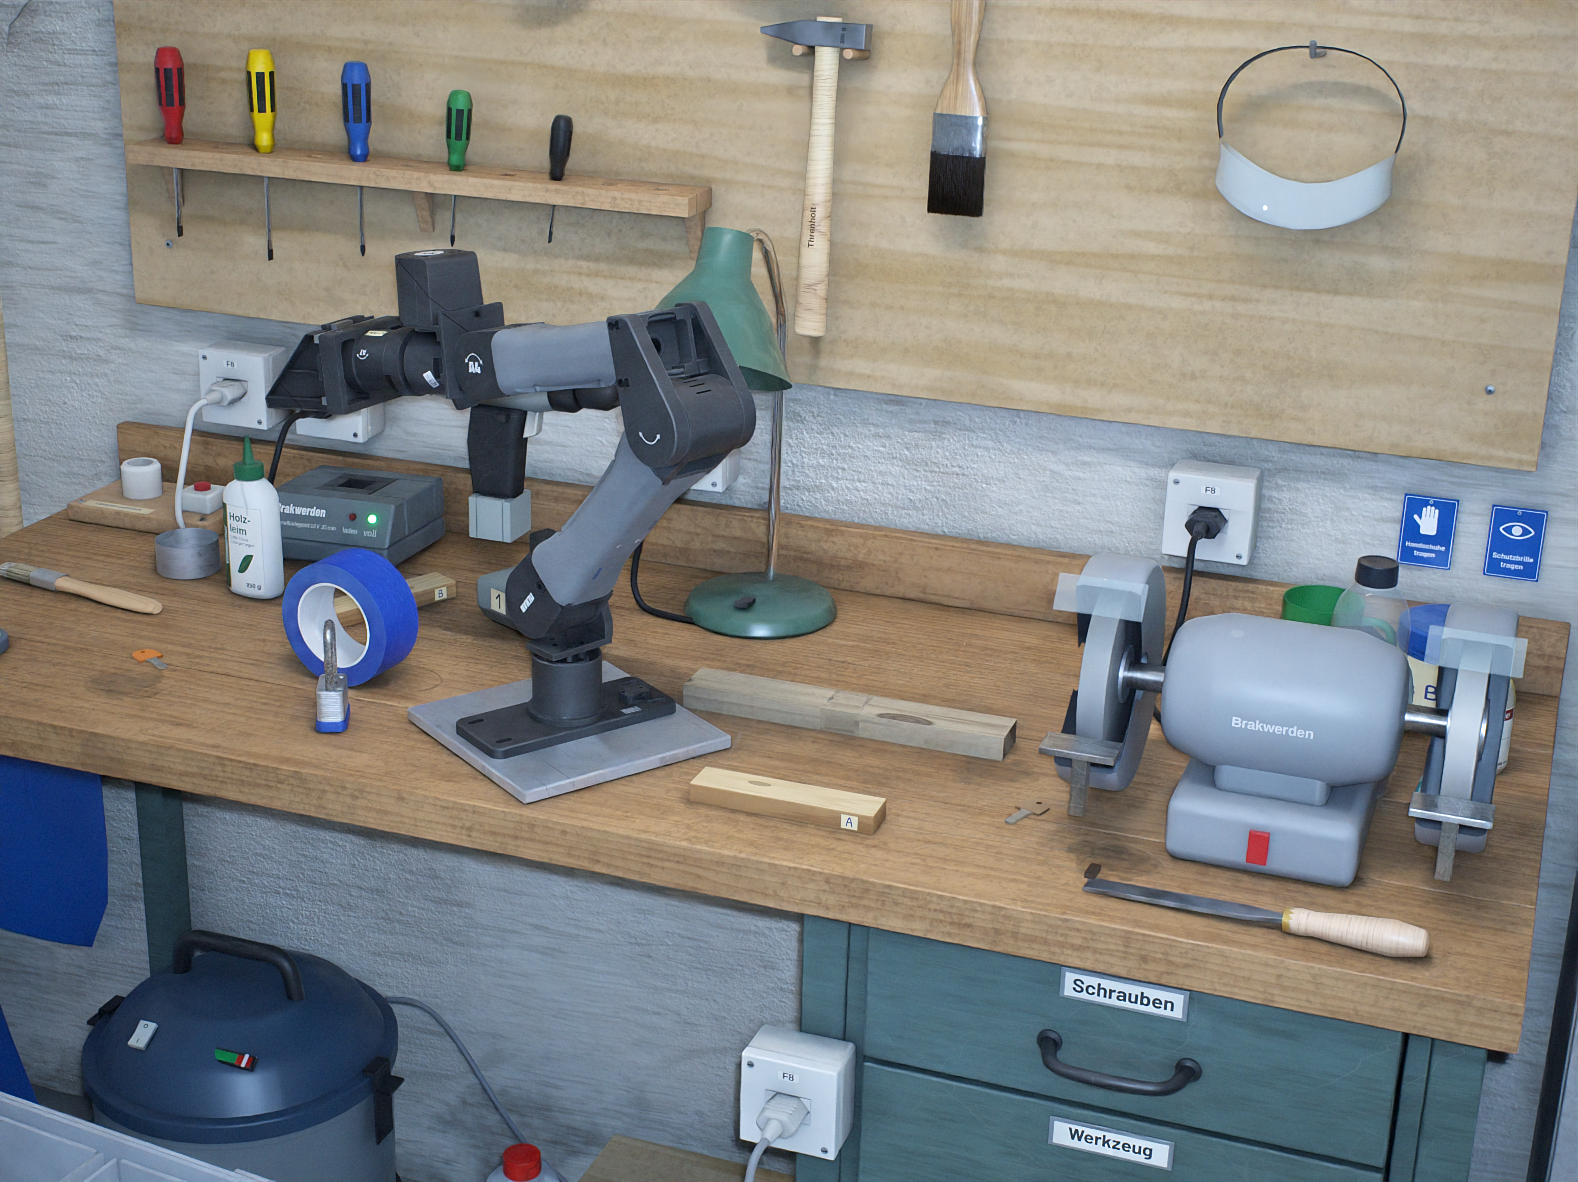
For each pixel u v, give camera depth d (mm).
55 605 2259
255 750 1950
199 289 2492
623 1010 2667
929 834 1833
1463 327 2042
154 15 2401
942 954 1794
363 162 2344
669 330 1805
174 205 2469
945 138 2107
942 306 2205
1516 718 2087
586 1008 2678
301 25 2346
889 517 2338
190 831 2797
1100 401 2181
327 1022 2464
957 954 1789
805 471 2355
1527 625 2123
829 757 1967
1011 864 1787
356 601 2045
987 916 1732
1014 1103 1815
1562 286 2002
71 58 2500
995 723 1990
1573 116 1954
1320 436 2118
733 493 2391
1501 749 1954
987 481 2294
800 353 2272
